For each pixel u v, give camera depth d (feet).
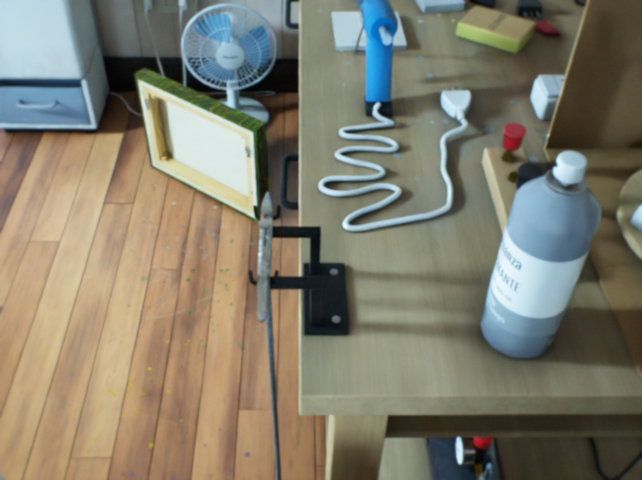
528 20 3.488
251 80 7.759
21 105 6.847
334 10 3.667
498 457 3.822
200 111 5.955
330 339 2.173
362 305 2.272
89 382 5.160
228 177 6.466
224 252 6.118
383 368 2.102
